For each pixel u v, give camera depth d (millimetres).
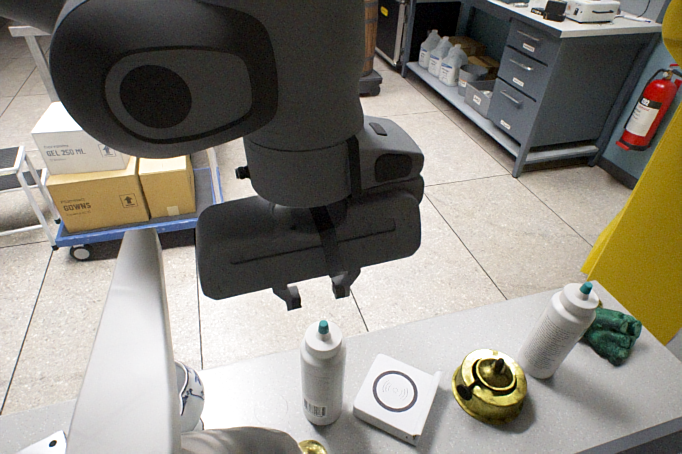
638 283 1454
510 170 2804
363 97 3663
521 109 2585
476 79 3265
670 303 1418
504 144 2791
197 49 203
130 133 217
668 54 2343
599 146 2774
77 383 1537
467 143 3076
